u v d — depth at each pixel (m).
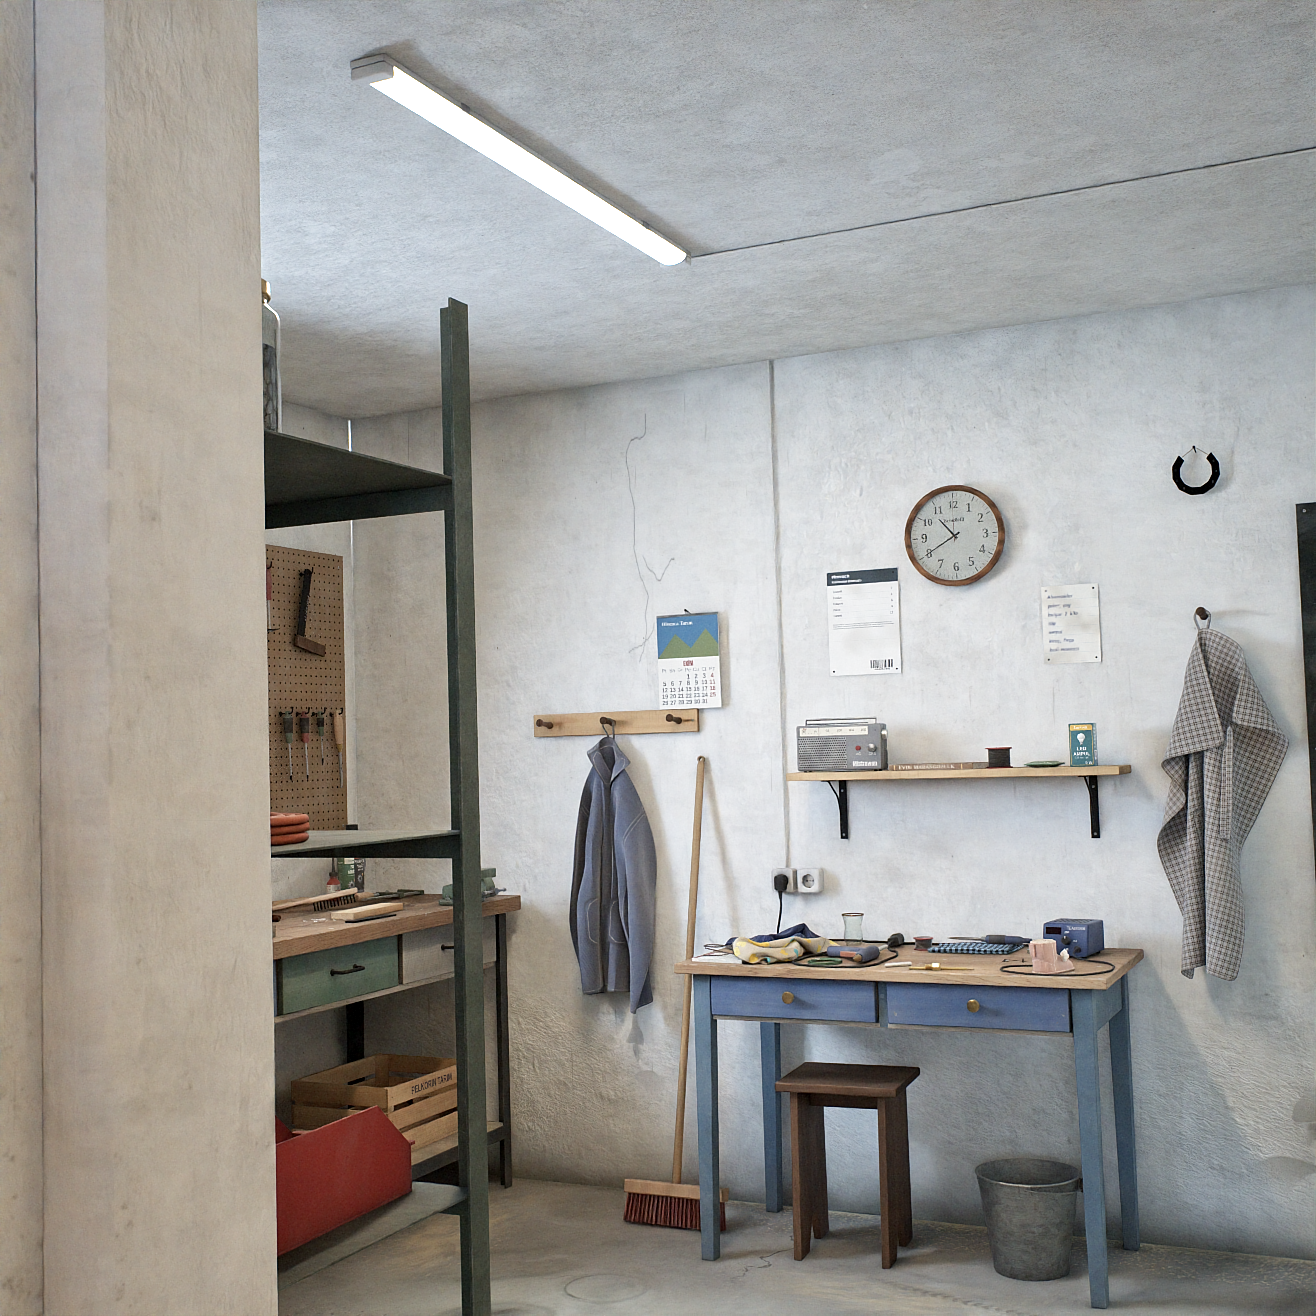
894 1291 3.824
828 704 4.566
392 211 3.309
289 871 4.937
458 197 3.238
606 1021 4.833
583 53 2.586
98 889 1.109
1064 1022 3.720
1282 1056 4.006
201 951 1.190
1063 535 4.293
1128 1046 4.104
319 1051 5.022
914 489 4.478
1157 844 4.126
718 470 4.744
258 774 1.259
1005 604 4.353
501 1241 4.306
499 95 2.741
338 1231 1.513
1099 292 4.071
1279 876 4.025
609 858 4.772
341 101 2.747
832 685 4.563
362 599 5.284
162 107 1.199
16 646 1.114
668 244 3.533
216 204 1.249
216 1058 1.199
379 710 5.238
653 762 4.797
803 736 4.416
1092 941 4.024
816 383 4.619
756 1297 3.810
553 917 4.925
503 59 2.599
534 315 4.129
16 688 1.112
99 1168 1.098
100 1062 1.102
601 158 3.047
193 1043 1.178
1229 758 3.977
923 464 4.470
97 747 1.115
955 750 4.399
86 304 1.132
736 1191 4.629
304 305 3.976
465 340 1.695
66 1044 1.108
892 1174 4.056
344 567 5.269
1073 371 4.299
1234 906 3.955
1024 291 4.042
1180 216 3.491
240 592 1.251
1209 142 3.058
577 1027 4.875
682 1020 4.522
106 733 1.117
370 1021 5.204
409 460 5.226
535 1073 4.931
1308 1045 3.981
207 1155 1.185
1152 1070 4.139
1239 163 3.156
